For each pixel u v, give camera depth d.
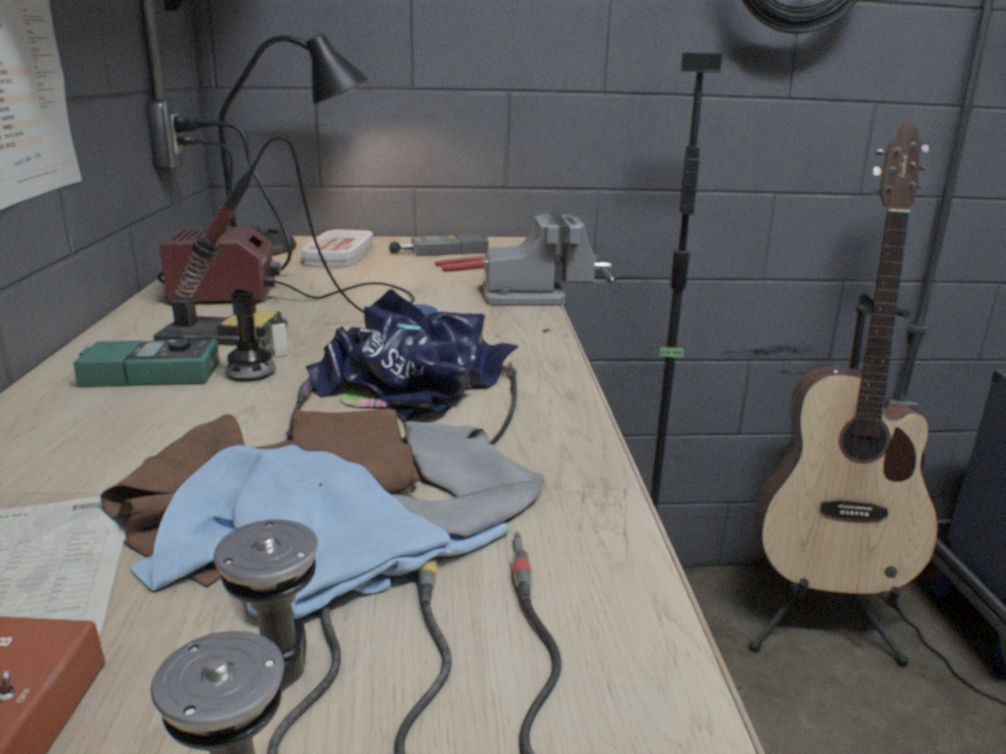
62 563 0.559
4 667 0.413
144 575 0.549
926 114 1.644
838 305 1.806
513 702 0.449
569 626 0.513
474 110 1.591
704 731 0.430
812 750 1.502
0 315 0.857
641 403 1.877
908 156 1.510
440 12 1.515
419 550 0.552
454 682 0.463
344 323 1.108
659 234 1.716
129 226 1.212
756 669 1.715
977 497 1.754
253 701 0.324
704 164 1.661
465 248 1.524
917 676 1.693
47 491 0.658
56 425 0.779
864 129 1.650
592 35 1.547
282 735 0.417
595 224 1.699
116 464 0.706
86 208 1.065
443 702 0.448
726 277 1.764
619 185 1.669
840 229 1.734
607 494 0.675
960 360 1.882
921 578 2.035
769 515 1.701
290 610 0.447
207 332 1.024
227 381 0.897
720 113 1.621
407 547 0.546
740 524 2.033
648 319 1.793
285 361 0.962
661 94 1.600
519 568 0.551
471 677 0.467
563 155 1.637
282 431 0.778
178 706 0.319
